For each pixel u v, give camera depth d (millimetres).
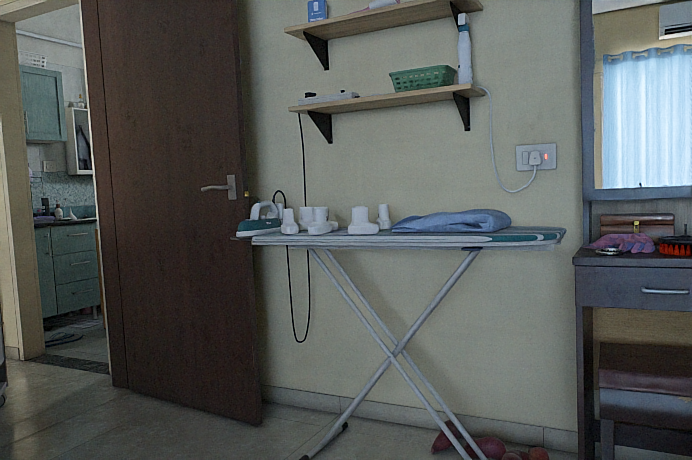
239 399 2330
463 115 1976
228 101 2207
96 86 2731
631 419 1478
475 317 2078
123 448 2156
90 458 2086
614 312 1824
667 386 1431
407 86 2065
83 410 2566
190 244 2418
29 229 3460
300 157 2368
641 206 1765
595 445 1916
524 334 2000
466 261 1746
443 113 2063
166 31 2379
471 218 1628
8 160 3347
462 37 1865
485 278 2047
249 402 2298
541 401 1994
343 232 1928
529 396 2012
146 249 2599
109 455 2103
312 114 2165
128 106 2577
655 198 1627
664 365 1505
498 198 1998
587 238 1740
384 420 2289
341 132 2266
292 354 2482
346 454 2021
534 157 1901
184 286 2467
